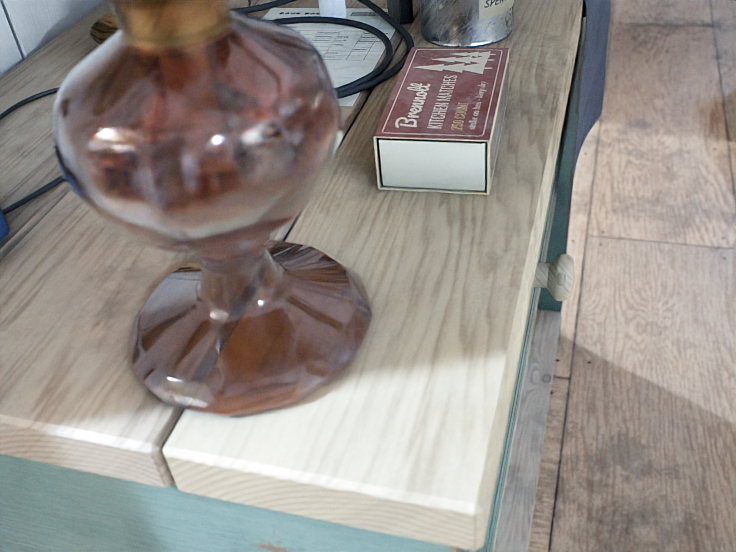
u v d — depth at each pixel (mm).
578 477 1292
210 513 371
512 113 521
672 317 1558
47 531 436
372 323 376
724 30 2550
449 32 603
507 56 509
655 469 1290
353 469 312
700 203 1840
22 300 415
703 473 1275
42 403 356
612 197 1891
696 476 1272
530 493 1186
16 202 483
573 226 1817
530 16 644
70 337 389
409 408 333
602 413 1390
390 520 312
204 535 386
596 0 821
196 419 340
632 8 2756
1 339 393
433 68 503
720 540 1182
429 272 402
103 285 419
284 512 351
